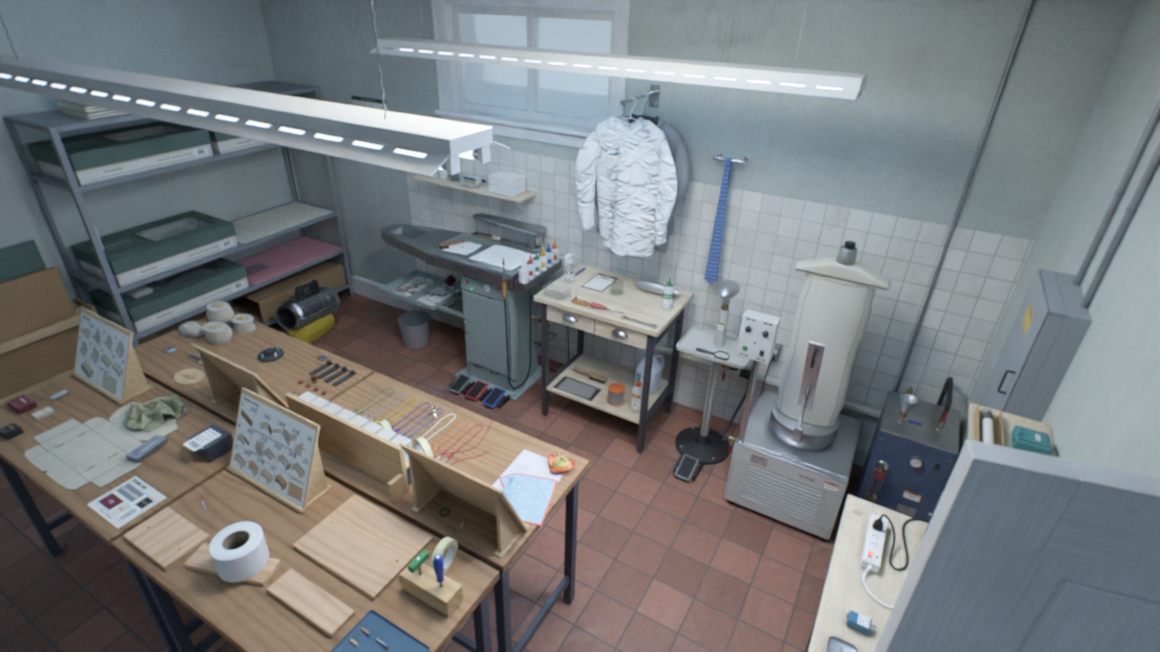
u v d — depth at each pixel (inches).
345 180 198.30
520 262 154.16
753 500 129.54
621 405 149.08
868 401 137.54
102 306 163.34
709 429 154.95
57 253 156.90
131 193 168.09
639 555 121.79
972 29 101.57
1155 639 31.41
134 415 101.75
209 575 77.69
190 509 87.16
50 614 108.74
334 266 210.45
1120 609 31.28
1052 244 96.18
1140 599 30.80
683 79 96.70
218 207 190.30
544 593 113.96
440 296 175.53
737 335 147.78
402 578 75.15
